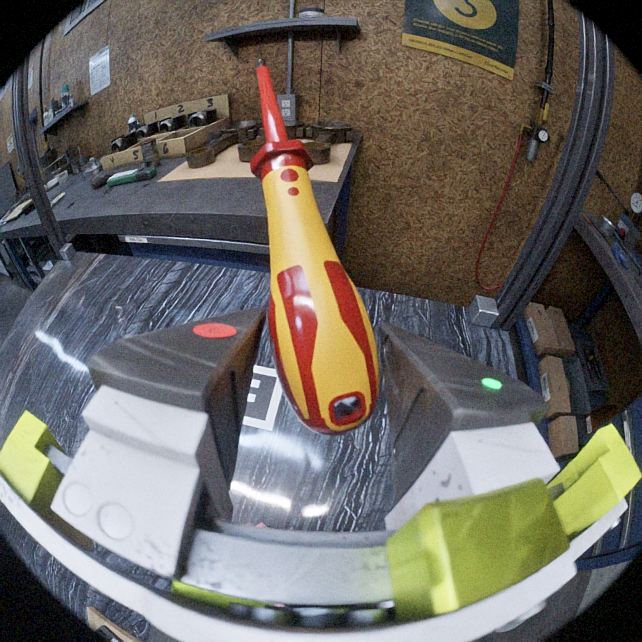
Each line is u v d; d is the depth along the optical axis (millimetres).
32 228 586
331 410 77
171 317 412
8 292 1511
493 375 57
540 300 1349
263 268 609
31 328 362
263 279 475
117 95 786
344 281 87
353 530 234
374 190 1140
